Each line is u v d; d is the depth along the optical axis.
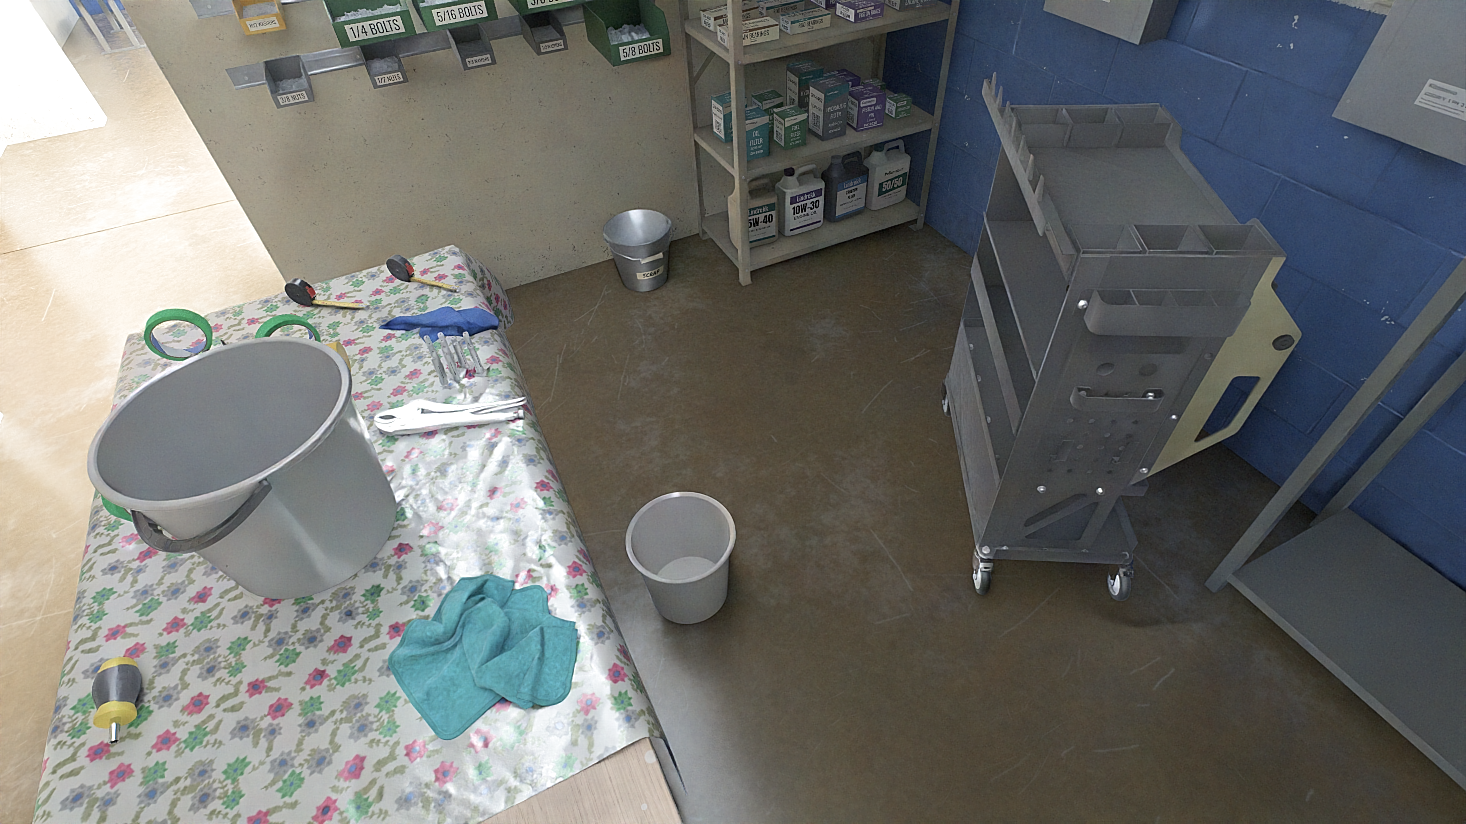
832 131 2.805
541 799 0.756
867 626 1.903
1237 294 1.296
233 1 1.973
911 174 3.271
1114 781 1.614
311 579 0.913
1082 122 1.723
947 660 1.828
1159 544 2.042
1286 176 1.857
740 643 1.885
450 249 1.520
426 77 2.429
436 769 0.781
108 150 4.247
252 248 3.393
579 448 2.399
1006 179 1.857
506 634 0.858
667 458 2.351
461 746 0.797
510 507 1.026
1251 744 1.656
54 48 4.214
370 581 0.953
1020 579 1.982
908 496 2.200
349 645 0.889
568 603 0.911
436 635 0.867
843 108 2.763
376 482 0.949
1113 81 2.206
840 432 2.399
